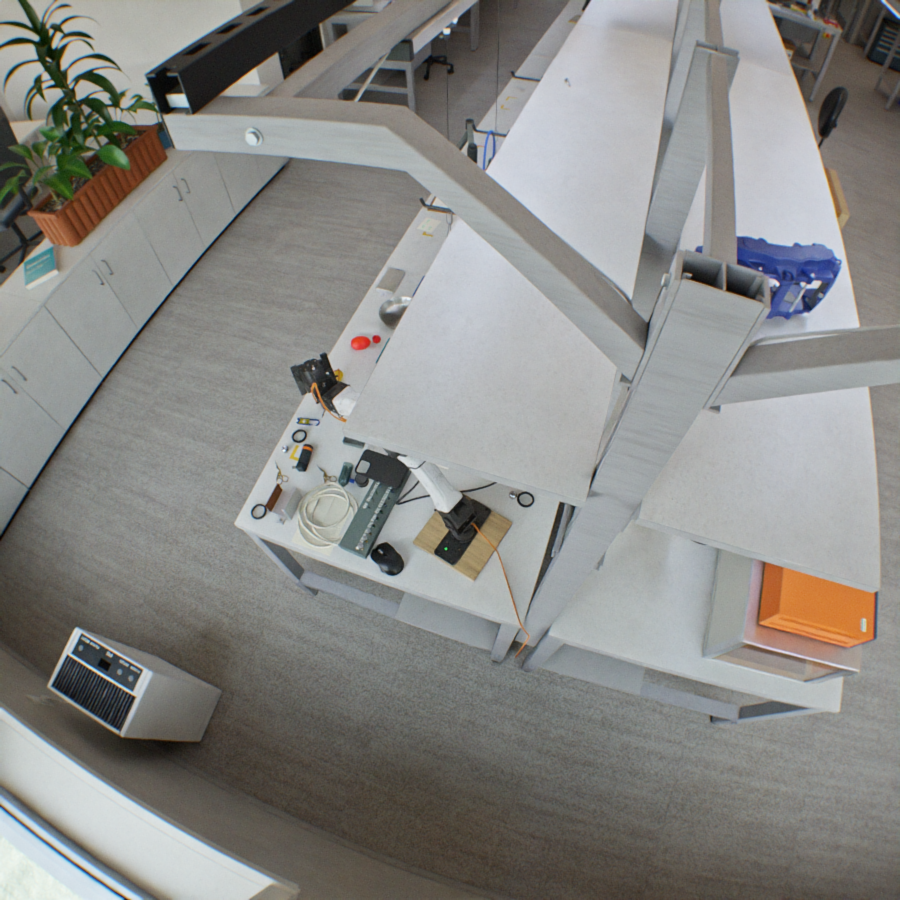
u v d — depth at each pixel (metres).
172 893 1.042
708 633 1.353
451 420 0.759
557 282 0.436
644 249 1.005
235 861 1.095
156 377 2.896
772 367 0.430
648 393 0.509
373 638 2.186
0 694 1.434
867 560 0.636
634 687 1.796
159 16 2.953
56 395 2.514
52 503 2.506
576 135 1.150
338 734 1.991
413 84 4.022
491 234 0.416
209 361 2.939
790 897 1.572
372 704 2.051
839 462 0.713
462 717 2.022
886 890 1.518
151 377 2.898
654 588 1.441
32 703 1.556
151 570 2.331
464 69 4.821
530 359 0.810
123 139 2.590
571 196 1.020
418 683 2.092
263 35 0.423
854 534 0.656
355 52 0.458
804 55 4.926
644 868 1.696
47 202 2.356
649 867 1.696
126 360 2.972
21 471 2.397
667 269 1.024
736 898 1.599
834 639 1.068
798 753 1.864
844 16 6.200
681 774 1.869
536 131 1.157
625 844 1.749
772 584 1.121
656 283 1.064
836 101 2.918
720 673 1.314
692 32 1.028
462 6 0.628
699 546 1.496
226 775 1.897
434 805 1.853
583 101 1.247
